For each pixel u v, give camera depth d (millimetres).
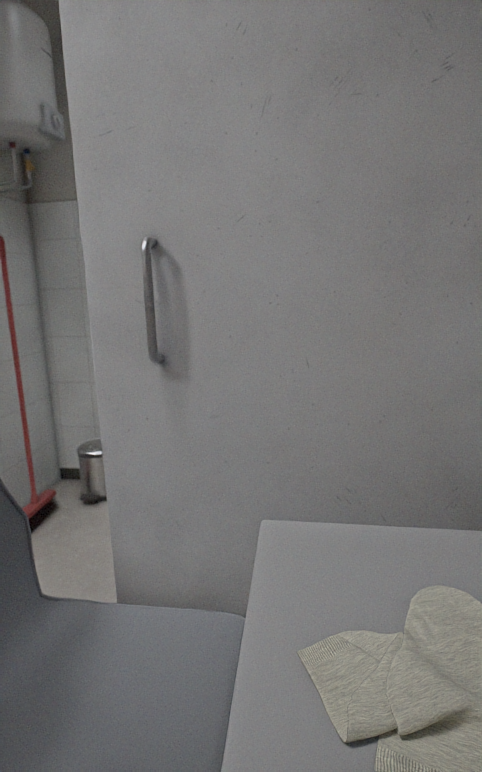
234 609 870
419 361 721
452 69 634
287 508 809
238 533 836
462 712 332
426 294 699
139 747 614
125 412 826
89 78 720
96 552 1828
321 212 701
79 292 2296
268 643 422
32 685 717
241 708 359
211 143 708
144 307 780
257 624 446
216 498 829
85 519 2089
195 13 675
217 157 711
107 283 782
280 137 689
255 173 706
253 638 429
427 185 669
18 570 814
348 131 672
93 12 699
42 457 2359
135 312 784
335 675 377
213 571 861
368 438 759
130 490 856
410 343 717
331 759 319
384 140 666
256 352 762
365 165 677
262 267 733
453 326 702
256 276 737
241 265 738
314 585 499
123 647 774
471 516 756
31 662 751
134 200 746
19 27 1699
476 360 706
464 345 704
